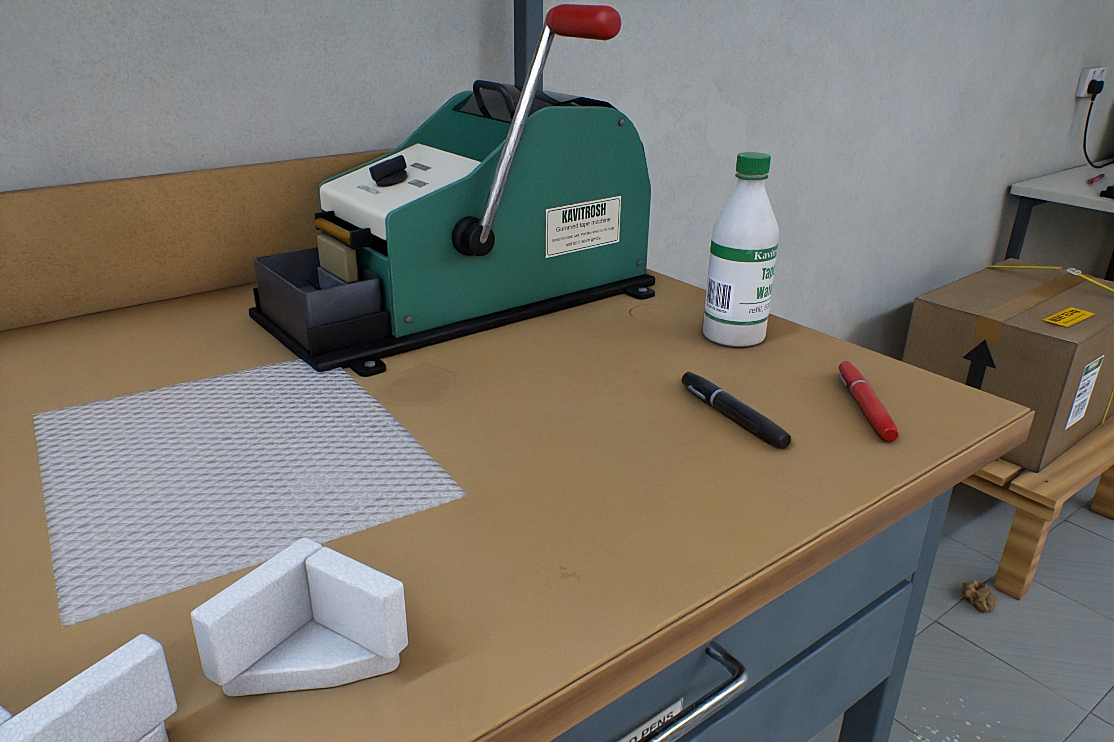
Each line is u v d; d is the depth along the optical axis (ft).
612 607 1.651
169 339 2.839
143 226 3.040
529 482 2.058
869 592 2.423
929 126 6.275
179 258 3.157
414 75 3.587
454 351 2.777
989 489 5.969
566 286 3.158
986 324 5.771
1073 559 6.465
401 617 1.432
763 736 2.314
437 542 1.835
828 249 6.020
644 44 4.308
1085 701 5.187
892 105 5.880
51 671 1.486
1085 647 5.608
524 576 1.734
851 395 2.516
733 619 1.754
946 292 6.228
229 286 3.312
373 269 2.769
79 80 2.847
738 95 4.875
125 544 1.797
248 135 3.250
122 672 1.231
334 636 1.497
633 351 2.795
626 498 2.000
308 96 3.340
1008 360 5.722
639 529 1.887
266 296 2.852
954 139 6.567
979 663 5.463
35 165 2.854
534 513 1.939
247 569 1.744
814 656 2.339
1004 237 7.745
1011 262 6.918
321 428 2.292
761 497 2.011
